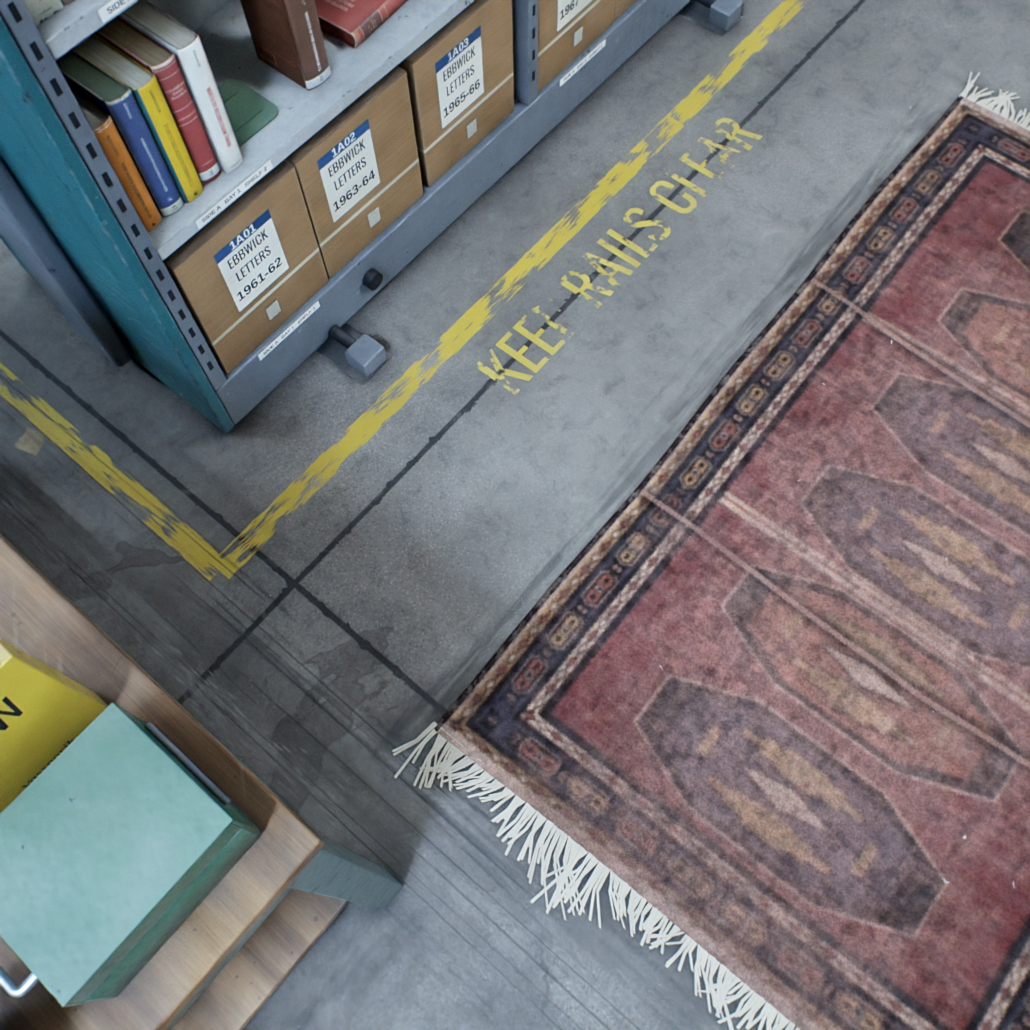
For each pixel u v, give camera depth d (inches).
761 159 83.44
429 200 75.62
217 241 59.90
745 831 60.54
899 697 63.79
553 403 73.86
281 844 32.48
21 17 41.34
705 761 62.38
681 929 58.30
